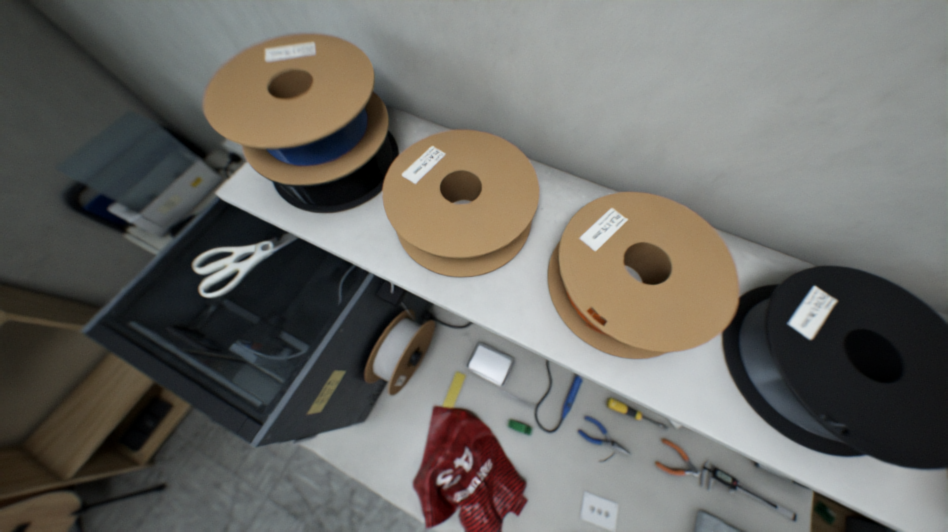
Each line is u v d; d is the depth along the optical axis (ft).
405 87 1.586
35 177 3.255
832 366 0.991
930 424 0.926
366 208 1.488
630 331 1.037
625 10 0.919
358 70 1.230
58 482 3.750
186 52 2.288
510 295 1.315
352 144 1.323
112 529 4.530
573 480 2.710
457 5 1.125
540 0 0.995
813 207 1.160
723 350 1.219
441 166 1.313
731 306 1.070
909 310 1.063
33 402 3.908
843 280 1.106
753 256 1.383
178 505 4.641
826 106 0.896
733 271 1.121
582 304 1.074
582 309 1.067
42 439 3.988
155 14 2.052
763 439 1.102
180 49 2.290
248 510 4.615
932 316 1.054
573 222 1.204
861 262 1.260
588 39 1.027
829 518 4.130
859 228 1.148
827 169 1.032
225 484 4.743
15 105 2.964
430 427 2.866
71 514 3.920
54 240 3.572
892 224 1.085
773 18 0.796
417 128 1.691
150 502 4.657
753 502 2.644
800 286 1.098
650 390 1.166
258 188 1.536
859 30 0.749
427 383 3.026
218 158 3.887
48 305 3.370
